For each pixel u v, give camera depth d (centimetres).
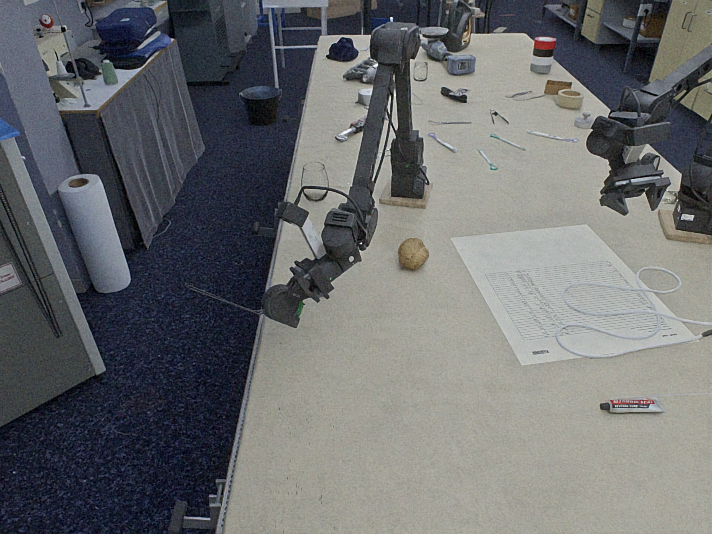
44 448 191.3
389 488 87.4
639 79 524.2
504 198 165.3
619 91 500.7
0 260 170.1
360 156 113.5
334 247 100.7
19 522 169.0
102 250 248.8
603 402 101.1
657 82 110.4
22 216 169.6
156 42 325.0
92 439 194.2
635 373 106.8
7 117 213.1
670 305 123.6
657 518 82.7
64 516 170.6
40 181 229.4
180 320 246.4
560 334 116.1
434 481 88.3
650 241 145.2
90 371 210.7
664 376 106.1
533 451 92.7
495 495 86.2
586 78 533.4
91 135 250.7
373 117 114.6
